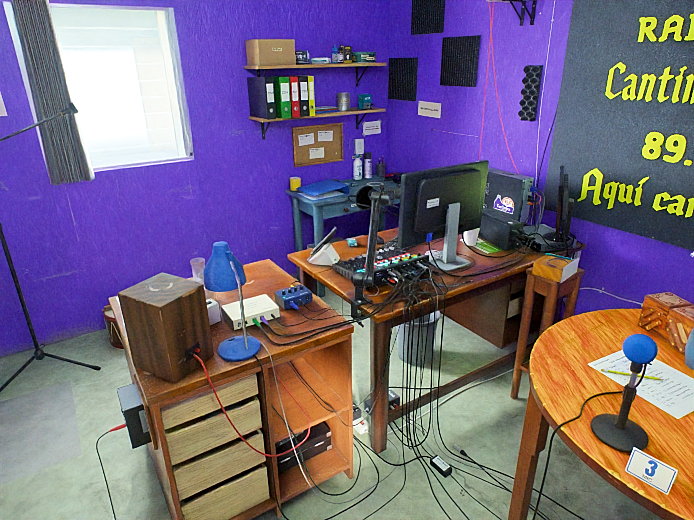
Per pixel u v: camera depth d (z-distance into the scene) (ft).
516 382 7.924
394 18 11.605
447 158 11.136
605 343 5.252
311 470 6.404
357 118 12.183
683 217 7.121
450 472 6.623
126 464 6.922
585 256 8.706
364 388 8.417
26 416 7.898
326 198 10.840
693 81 6.634
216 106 10.208
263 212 11.624
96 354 9.542
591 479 6.537
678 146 6.952
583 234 8.643
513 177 8.446
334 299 11.536
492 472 6.675
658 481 3.487
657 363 4.894
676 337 5.049
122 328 5.725
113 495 6.431
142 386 4.698
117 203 9.768
